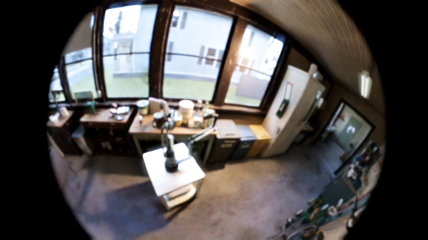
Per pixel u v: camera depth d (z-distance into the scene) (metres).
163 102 1.372
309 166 2.489
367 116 1.342
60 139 0.668
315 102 1.842
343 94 2.173
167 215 1.103
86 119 0.926
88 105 0.952
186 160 1.058
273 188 1.810
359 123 3.173
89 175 0.955
